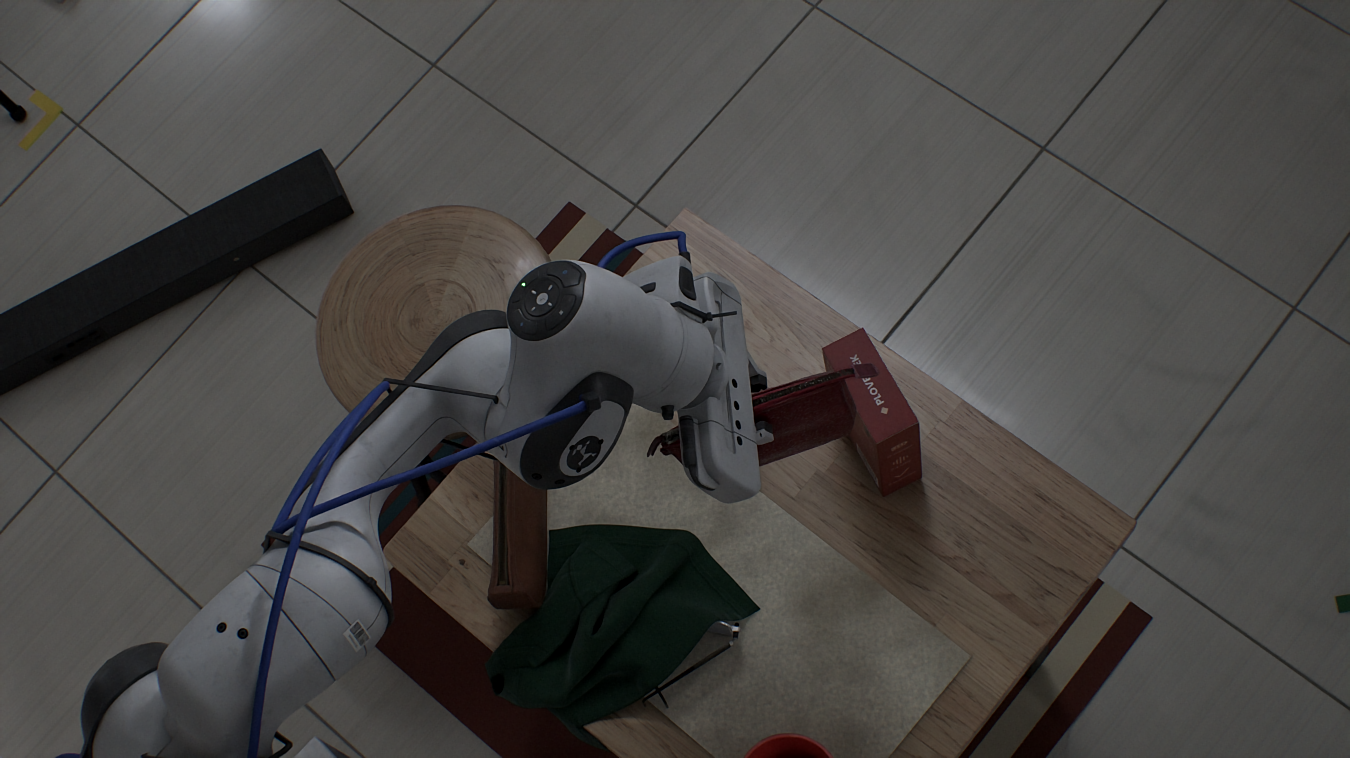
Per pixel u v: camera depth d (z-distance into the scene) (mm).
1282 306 2596
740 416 1551
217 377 2823
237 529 2718
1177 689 2411
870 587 1908
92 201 2990
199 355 2843
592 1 2986
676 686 1900
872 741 1846
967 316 2668
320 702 2592
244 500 2734
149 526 2742
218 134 3002
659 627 1890
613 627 1876
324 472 1338
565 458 1404
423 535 2012
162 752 1354
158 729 1363
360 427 1452
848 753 1845
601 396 1396
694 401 1534
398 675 2590
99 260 2943
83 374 2864
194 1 3119
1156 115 2746
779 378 2019
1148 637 2445
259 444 2767
